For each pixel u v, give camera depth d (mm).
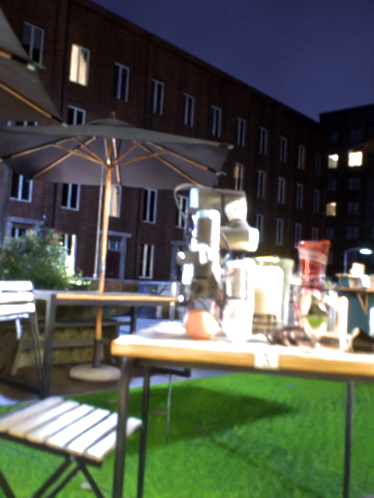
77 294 4220
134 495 2283
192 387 4708
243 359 1208
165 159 5472
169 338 1389
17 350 4813
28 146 4876
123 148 5350
